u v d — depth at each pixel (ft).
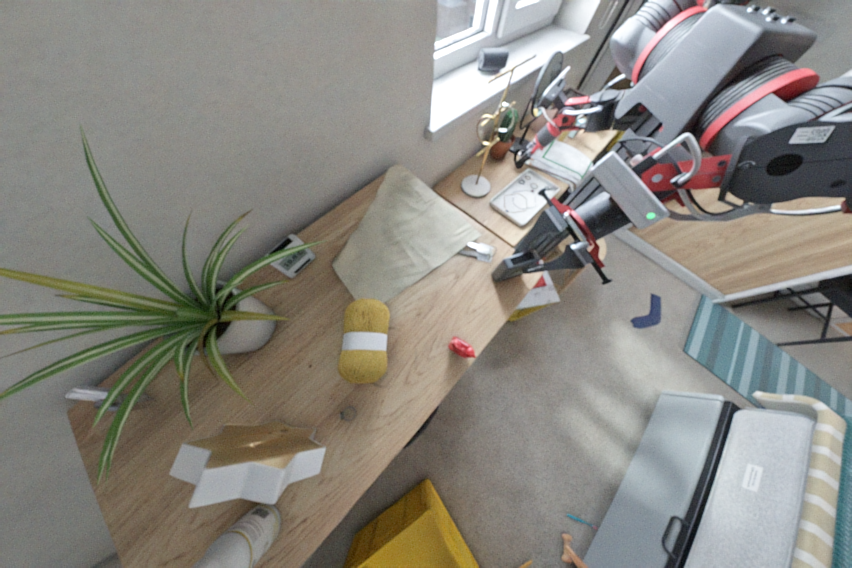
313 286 1.223
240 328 0.876
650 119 1.068
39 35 0.419
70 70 0.479
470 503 3.213
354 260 1.244
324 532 0.817
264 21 0.683
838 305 3.203
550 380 3.909
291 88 0.877
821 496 1.635
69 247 0.684
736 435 2.460
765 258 3.483
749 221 3.349
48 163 0.545
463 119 1.792
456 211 1.446
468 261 1.299
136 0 0.483
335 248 1.322
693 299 4.572
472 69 2.027
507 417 3.674
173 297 0.789
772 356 4.074
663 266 4.859
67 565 1.812
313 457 0.750
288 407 0.988
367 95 1.142
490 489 3.283
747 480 2.115
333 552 2.963
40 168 0.539
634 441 3.532
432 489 3.230
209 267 0.859
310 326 1.135
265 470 0.597
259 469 0.597
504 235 2.129
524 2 2.020
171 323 0.807
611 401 3.776
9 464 0.930
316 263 1.280
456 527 3.098
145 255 0.628
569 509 3.180
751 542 1.802
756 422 2.378
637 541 2.518
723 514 2.091
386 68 1.111
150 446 0.911
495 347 4.129
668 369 3.992
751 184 0.512
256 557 0.676
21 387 0.438
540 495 3.252
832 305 3.844
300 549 0.795
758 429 2.320
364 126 1.261
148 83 0.594
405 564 2.897
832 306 3.833
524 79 2.062
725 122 0.767
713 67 0.754
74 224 0.661
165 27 0.546
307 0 0.720
